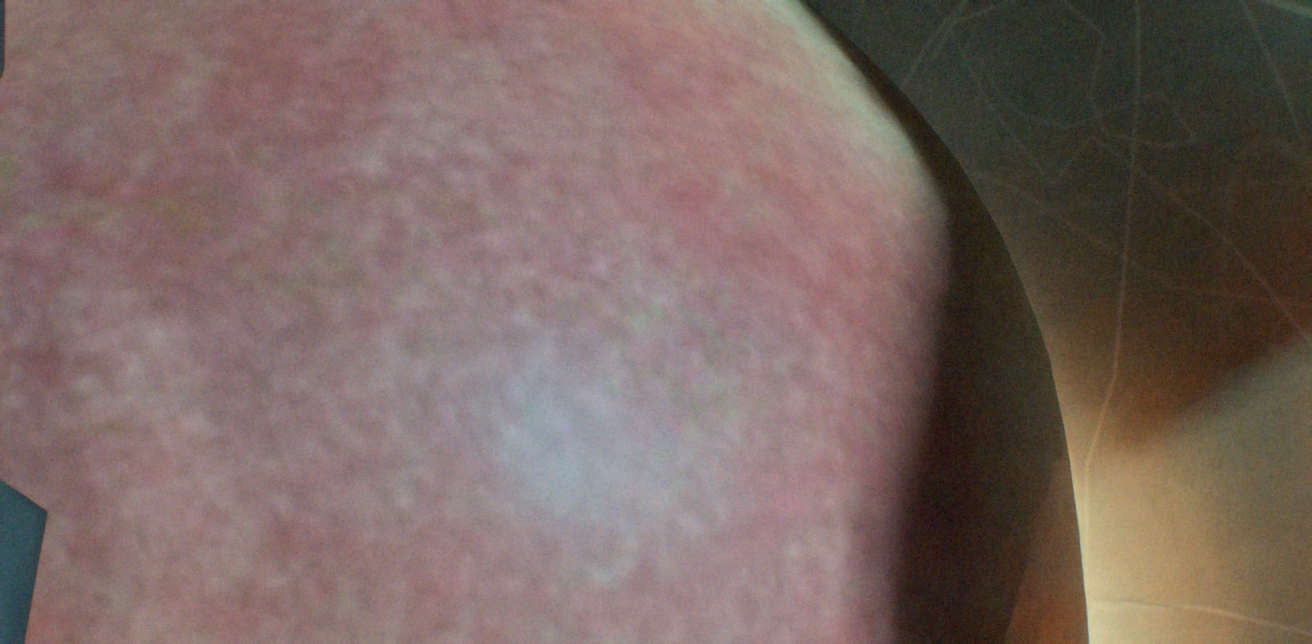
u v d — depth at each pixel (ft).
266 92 0.447
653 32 0.472
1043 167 0.681
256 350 0.427
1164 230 0.692
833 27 0.527
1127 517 0.716
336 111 0.445
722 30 0.483
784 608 0.441
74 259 0.433
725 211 0.455
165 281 0.431
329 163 0.440
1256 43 0.679
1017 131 0.677
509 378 0.430
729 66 0.477
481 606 0.426
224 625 0.425
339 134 0.443
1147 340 0.701
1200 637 0.731
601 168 0.449
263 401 0.425
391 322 0.430
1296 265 0.700
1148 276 0.695
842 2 0.660
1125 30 0.673
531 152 0.447
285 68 0.450
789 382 0.448
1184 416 0.709
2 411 0.427
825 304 0.457
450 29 0.459
